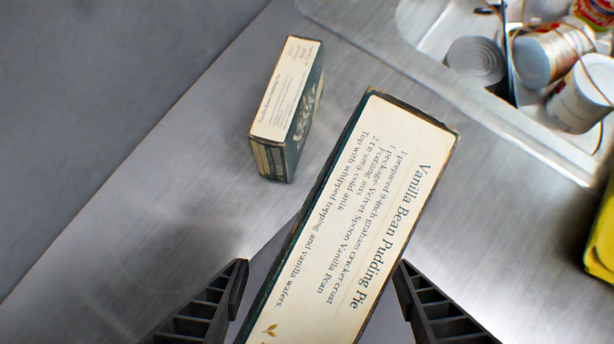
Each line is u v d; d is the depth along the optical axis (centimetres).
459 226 46.5
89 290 44.4
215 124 50.2
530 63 68.3
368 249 14.8
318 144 49.4
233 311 14.5
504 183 48.0
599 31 73.6
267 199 47.5
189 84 52.1
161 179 48.1
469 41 63.8
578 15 73.9
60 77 35.4
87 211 47.0
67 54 34.7
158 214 46.9
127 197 47.5
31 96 34.0
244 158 48.9
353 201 14.9
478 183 48.0
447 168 48.6
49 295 44.2
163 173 48.4
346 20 54.4
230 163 48.7
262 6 55.6
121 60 40.4
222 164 48.7
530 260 45.4
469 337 12.1
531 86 70.1
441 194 47.6
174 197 47.5
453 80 51.8
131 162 48.8
